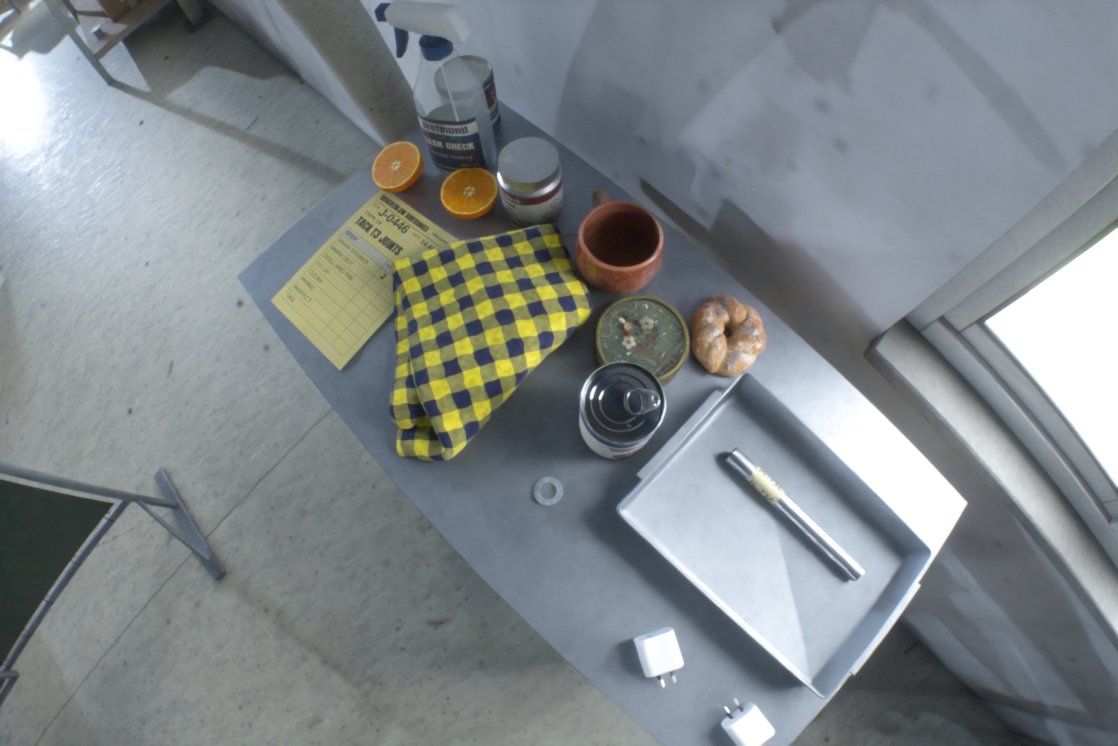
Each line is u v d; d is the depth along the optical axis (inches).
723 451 22.13
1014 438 21.40
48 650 43.31
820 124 17.50
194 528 49.26
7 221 65.97
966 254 16.11
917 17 11.39
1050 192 12.90
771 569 20.54
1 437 52.52
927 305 21.54
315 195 63.27
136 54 78.48
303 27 20.95
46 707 40.39
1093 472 18.21
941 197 15.43
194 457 52.56
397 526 50.72
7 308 59.61
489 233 25.56
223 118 69.11
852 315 23.91
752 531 21.06
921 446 26.08
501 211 25.96
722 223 26.89
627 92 24.43
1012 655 31.12
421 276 23.29
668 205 29.42
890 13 11.98
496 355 21.49
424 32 18.04
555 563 20.87
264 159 65.71
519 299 22.26
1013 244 15.58
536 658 46.79
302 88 70.17
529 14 24.61
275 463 52.54
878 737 42.76
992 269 17.17
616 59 23.03
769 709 18.73
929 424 24.32
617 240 24.95
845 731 43.31
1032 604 25.18
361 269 24.99
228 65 73.66
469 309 22.24
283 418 54.10
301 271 24.96
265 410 54.37
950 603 34.96
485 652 46.93
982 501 24.22
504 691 45.70
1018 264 16.33
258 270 25.16
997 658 33.64
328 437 53.49
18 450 52.02
